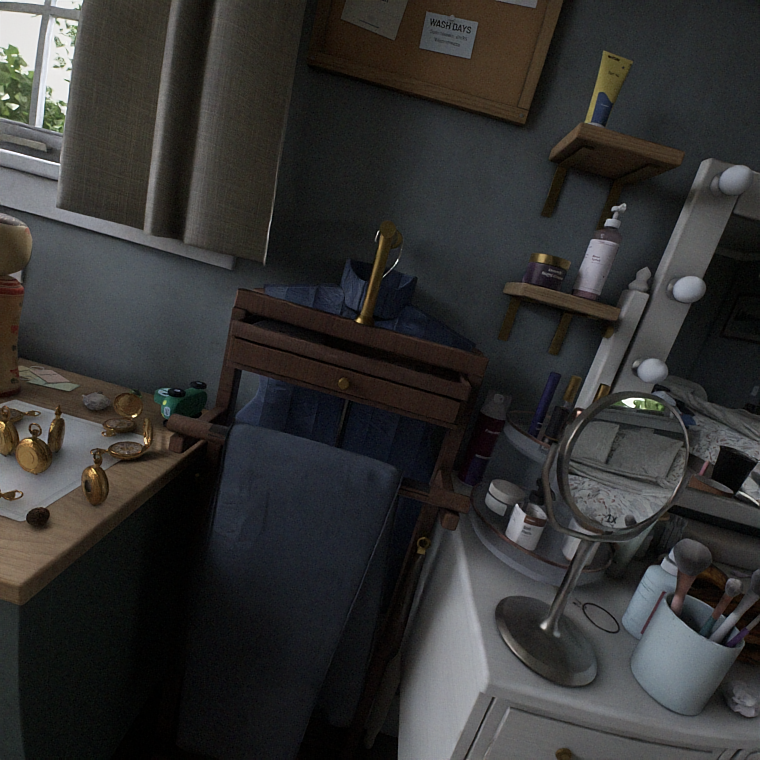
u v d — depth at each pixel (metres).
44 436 0.641
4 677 0.459
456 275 0.808
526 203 0.769
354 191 0.787
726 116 0.711
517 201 0.769
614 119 0.727
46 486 0.539
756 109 0.704
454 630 0.575
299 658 0.623
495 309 0.817
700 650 0.414
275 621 0.608
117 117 0.696
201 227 0.702
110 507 0.535
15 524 0.470
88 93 0.656
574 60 0.711
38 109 0.882
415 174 0.772
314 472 0.556
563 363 0.832
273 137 0.729
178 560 0.862
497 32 0.703
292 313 0.666
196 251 0.820
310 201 0.798
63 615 0.522
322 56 0.726
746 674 0.512
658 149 0.615
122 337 0.892
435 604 0.702
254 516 0.576
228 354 0.637
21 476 0.544
